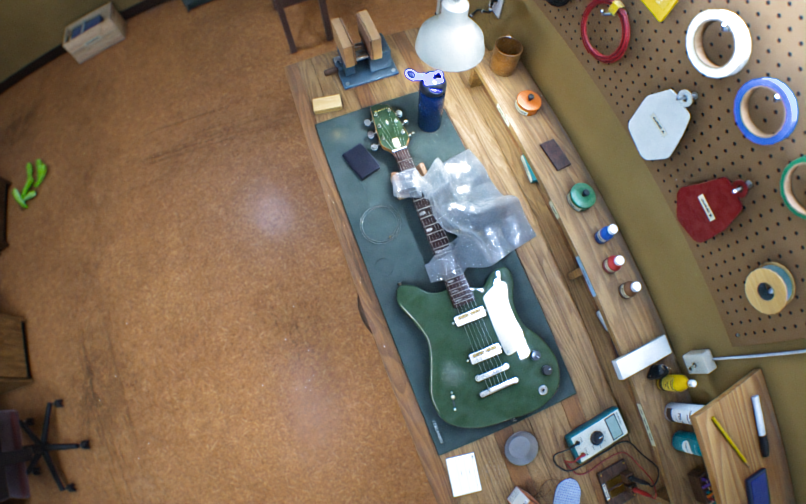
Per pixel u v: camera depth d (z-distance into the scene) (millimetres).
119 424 1747
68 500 1602
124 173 2166
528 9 957
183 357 1857
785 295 453
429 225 1028
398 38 1294
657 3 515
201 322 1910
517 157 1156
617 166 877
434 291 1036
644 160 751
